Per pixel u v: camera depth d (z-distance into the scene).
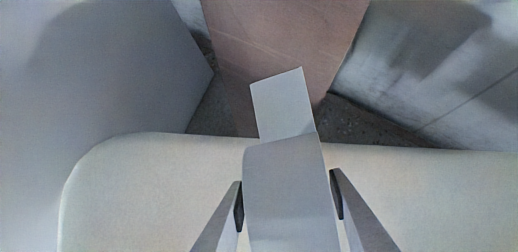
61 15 0.625
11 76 0.569
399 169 0.471
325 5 0.289
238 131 0.975
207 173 0.476
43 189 0.750
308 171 0.166
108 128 0.907
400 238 0.453
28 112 0.639
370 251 0.100
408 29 0.745
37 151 0.697
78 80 0.742
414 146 1.293
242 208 0.165
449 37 0.691
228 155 0.480
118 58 0.839
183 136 0.494
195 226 0.464
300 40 0.366
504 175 0.463
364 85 1.124
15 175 0.655
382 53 0.895
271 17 0.349
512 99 0.745
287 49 0.399
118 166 0.481
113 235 0.463
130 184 0.476
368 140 1.304
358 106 1.253
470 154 0.477
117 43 0.814
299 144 0.182
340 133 1.312
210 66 1.376
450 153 0.478
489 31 0.601
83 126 0.813
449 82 0.847
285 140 0.192
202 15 1.188
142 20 0.863
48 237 0.815
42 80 0.645
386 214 0.460
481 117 0.906
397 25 0.754
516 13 0.515
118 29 0.797
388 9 0.719
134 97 0.964
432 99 0.974
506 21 0.548
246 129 0.903
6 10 0.504
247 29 0.397
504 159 0.470
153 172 0.478
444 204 0.459
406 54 0.841
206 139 0.491
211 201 0.469
